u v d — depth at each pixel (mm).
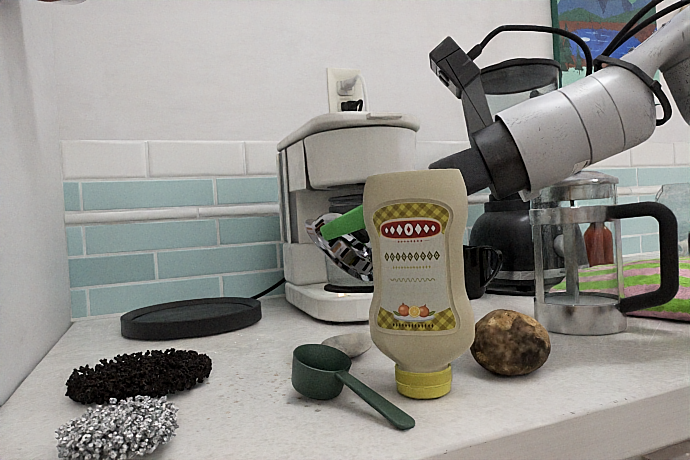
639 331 496
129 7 803
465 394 353
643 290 543
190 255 824
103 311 775
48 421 350
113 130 792
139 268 795
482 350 378
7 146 477
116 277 782
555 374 384
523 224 782
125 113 799
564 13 1118
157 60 818
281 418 330
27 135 560
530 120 394
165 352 463
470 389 362
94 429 278
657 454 390
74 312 760
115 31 795
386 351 354
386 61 974
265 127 883
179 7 831
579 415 310
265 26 885
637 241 1211
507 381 374
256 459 274
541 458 298
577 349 447
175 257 815
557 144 388
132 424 289
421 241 341
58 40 765
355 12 951
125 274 787
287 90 899
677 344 443
